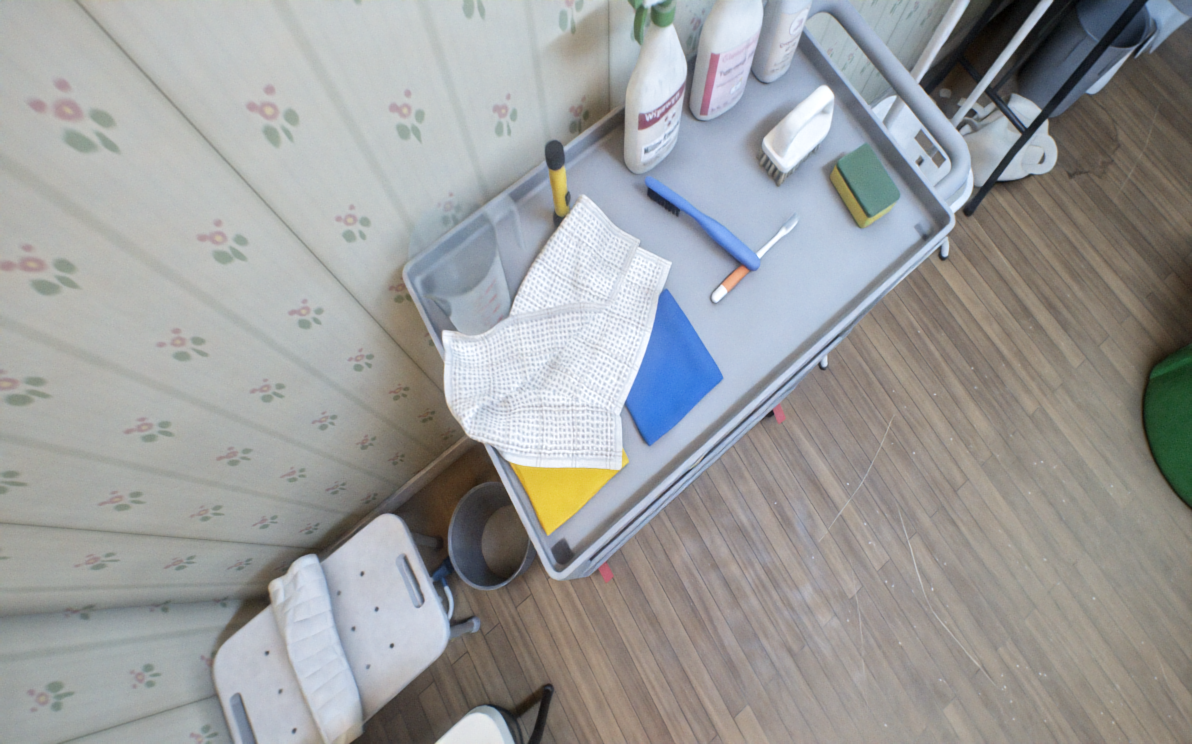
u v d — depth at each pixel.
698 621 1.447
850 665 1.417
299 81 0.524
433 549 1.473
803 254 0.787
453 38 0.599
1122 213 1.737
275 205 0.603
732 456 1.555
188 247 0.571
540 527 0.695
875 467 1.544
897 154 0.799
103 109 0.438
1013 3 1.948
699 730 1.383
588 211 0.760
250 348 0.733
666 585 1.470
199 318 0.644
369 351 0.918
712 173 0.821
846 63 1.382
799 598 1.459
